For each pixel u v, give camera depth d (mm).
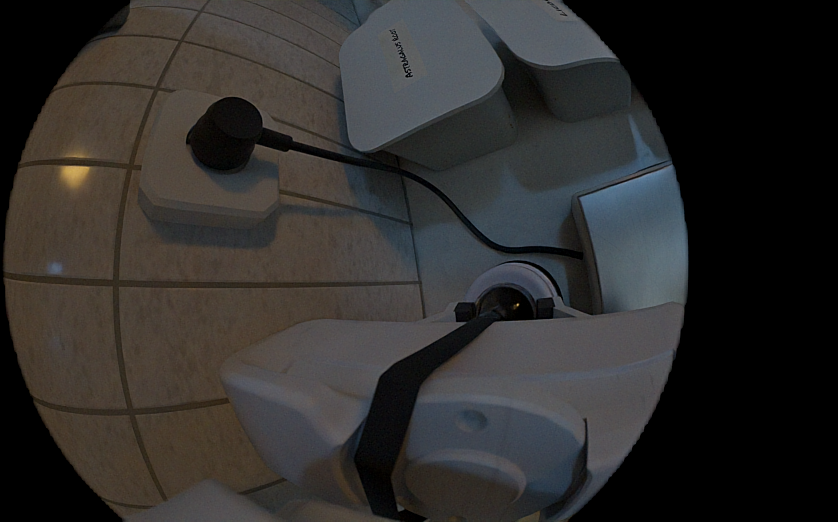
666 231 73
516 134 196
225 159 122
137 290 111
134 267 111
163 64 128
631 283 100
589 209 125
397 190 295
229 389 77
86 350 83
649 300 86
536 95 183
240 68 177
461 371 69
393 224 274
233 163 127
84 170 92
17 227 52
